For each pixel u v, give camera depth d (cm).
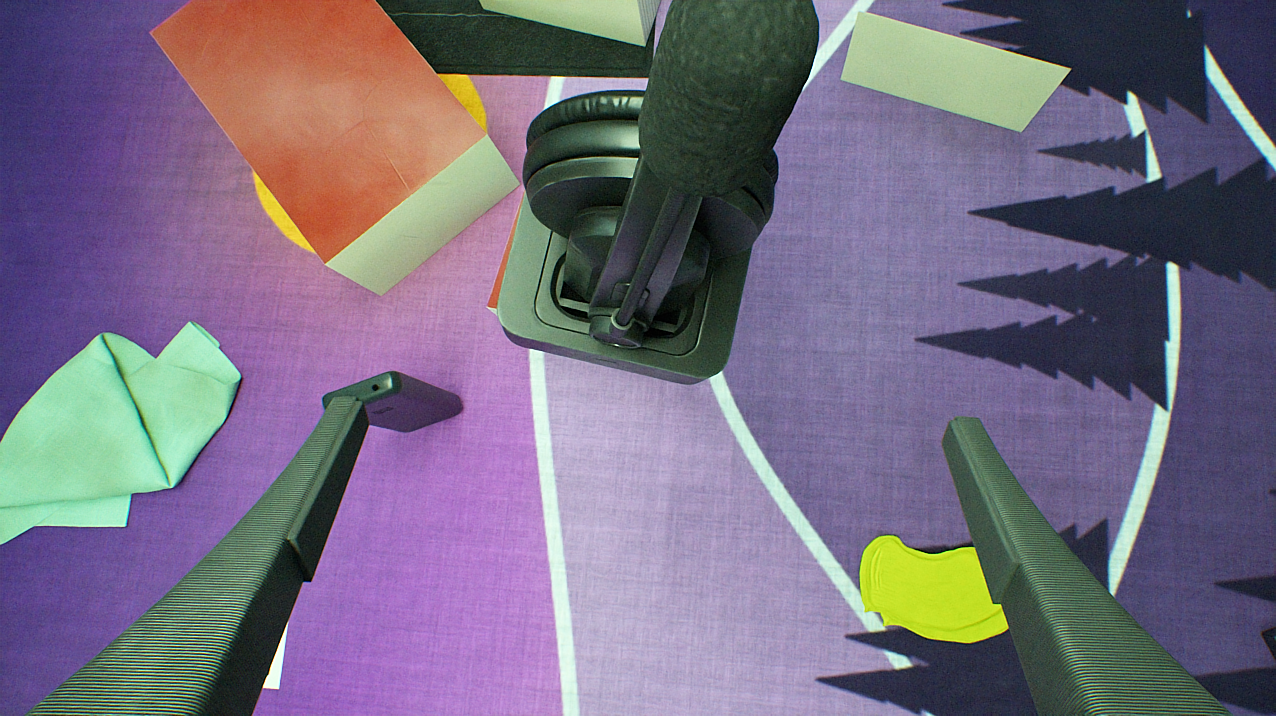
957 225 60.1
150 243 66.0
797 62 9.3
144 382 62.8
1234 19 61.0
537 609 57.8
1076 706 9.0
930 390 58.1
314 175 55.7
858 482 57.4
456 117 55.4
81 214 67.1
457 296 62.7
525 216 25.5
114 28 70.1
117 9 70.5
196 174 66.8
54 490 60.7
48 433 62.1
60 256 66.6
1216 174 59.0
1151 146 59.8
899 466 57.3
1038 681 9.9
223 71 57.7
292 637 59.1
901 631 55.3
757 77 9.2
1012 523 10.9
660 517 58.2
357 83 56.6
